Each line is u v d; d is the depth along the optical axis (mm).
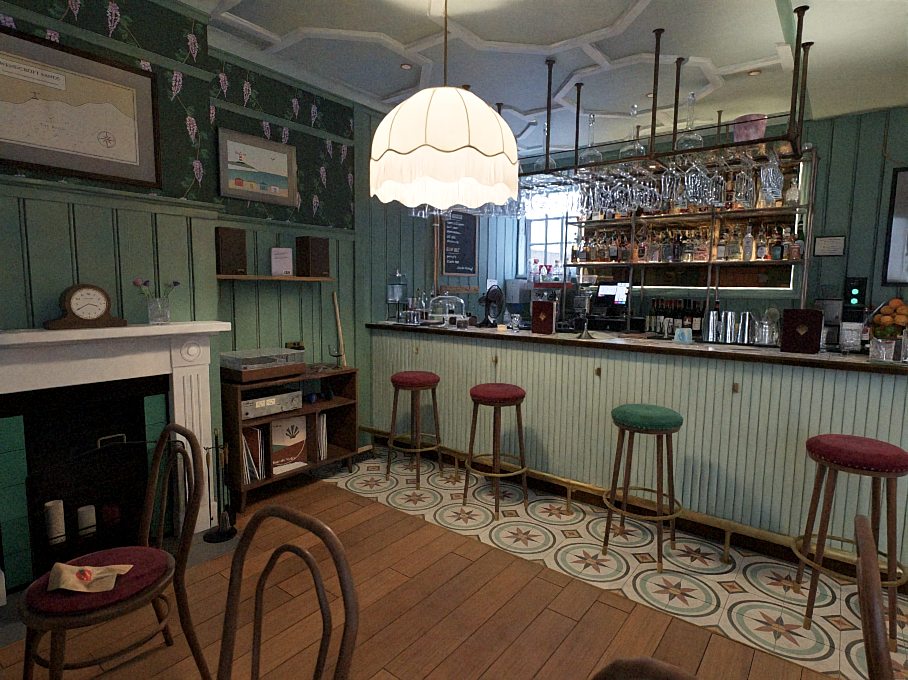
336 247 3922
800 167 4276
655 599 2232
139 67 2458
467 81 3710
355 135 3962
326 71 3567
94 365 2343
